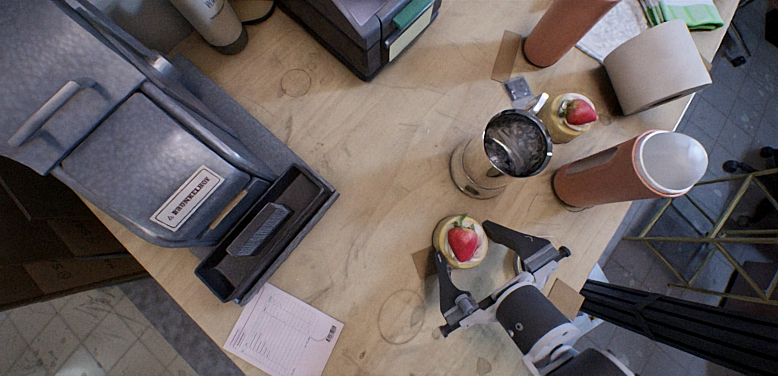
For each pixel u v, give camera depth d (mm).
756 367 304
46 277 661
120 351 1138
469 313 266
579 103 366
